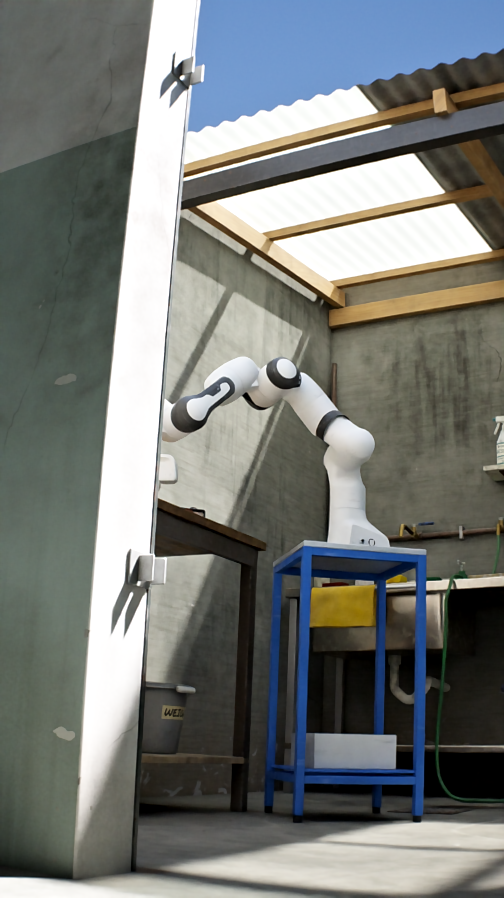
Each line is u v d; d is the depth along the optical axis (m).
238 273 4.306
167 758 2.540
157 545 3.125
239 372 2.926
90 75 1.861
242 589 3.066
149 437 1.671
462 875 1.525
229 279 4.225
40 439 1.626
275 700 2.947
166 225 1.797
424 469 4.683
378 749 2.676
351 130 3.442
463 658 4.313
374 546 2.793
